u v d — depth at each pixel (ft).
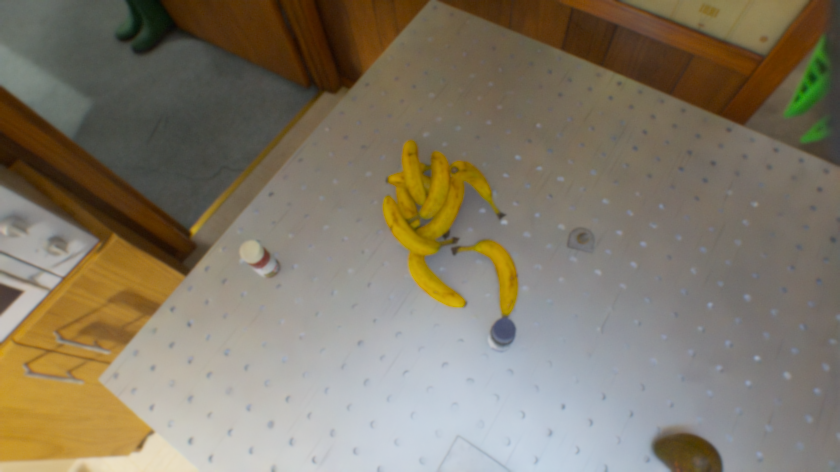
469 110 3.407
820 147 6.453
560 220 3.001
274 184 3.248
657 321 2.698
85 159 4.636
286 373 2.708
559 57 3.574
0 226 2.793
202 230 6.511
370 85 3.564
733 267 2.802
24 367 3.362
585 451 2.443
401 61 3.646
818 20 2.878
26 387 3.498
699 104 3.948
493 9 4.422
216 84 7.630
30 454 3.855
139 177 6.955
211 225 6.535
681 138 3.200
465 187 3.143
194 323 2.867
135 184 6.907
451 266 2.918
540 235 2.966
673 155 3.148
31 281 3.034
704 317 2.690
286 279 2.950
